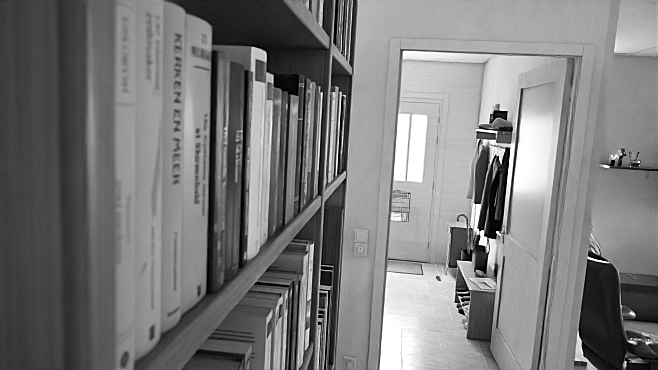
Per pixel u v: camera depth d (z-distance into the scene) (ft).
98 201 0.762
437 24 9.333
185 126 1.215
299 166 2.631
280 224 2.317
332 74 5.069
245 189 1.675
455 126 20.913
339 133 4.764
